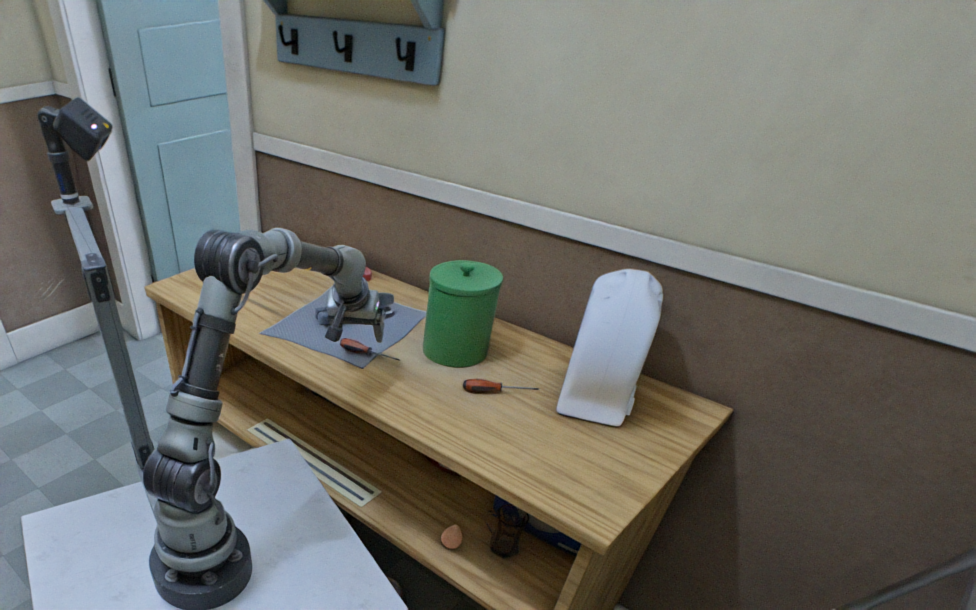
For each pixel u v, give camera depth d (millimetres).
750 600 1330
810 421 1082
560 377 1254
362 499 1460
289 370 1312
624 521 953
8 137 2403
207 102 2574
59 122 942
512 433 1122
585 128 1118
